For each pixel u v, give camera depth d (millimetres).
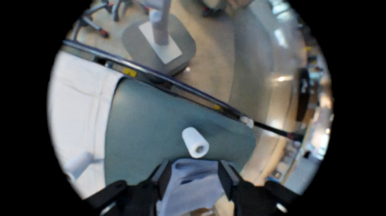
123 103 163
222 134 269
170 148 217
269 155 2233
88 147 138
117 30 539
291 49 1956
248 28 1040
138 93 173
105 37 512
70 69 99
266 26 1224
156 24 279
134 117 176
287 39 1760
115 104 157
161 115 196
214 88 980
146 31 410
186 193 236
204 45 854
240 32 994
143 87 186
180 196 221
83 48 175
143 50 438
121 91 158
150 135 194
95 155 146
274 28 1365
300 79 2706
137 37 408
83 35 412
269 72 1384
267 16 1221
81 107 124
